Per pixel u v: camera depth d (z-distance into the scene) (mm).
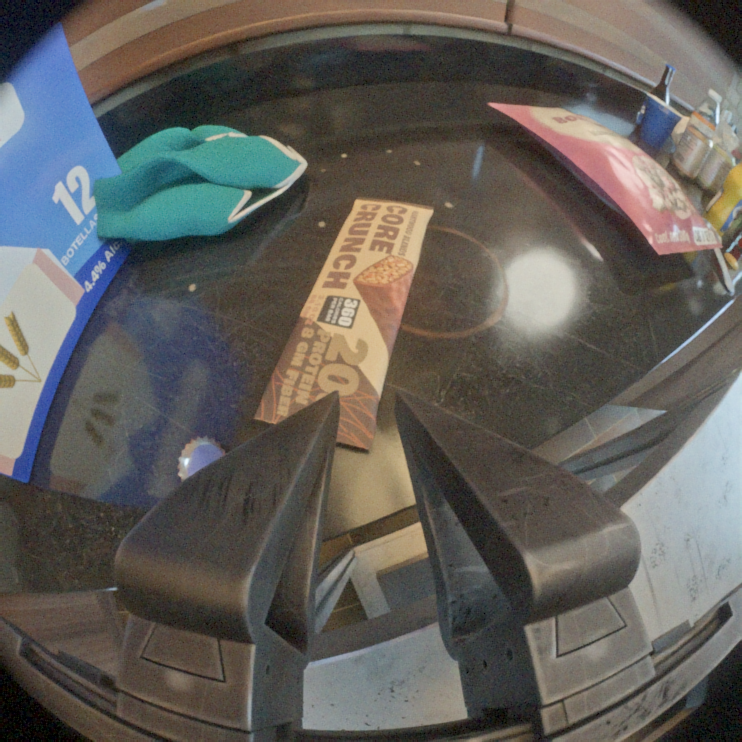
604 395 172
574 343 188
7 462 118
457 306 198
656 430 266
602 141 233
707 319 203
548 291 206
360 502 149
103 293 212
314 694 89
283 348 185
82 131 125
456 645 54
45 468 145
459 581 61
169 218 195
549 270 215
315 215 238
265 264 215
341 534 143
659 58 324
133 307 203
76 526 132
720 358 587
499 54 399
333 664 96
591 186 250
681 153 333
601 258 225
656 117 352
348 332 170
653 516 117
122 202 185
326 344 167
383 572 722
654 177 215
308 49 330
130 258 229
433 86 420
